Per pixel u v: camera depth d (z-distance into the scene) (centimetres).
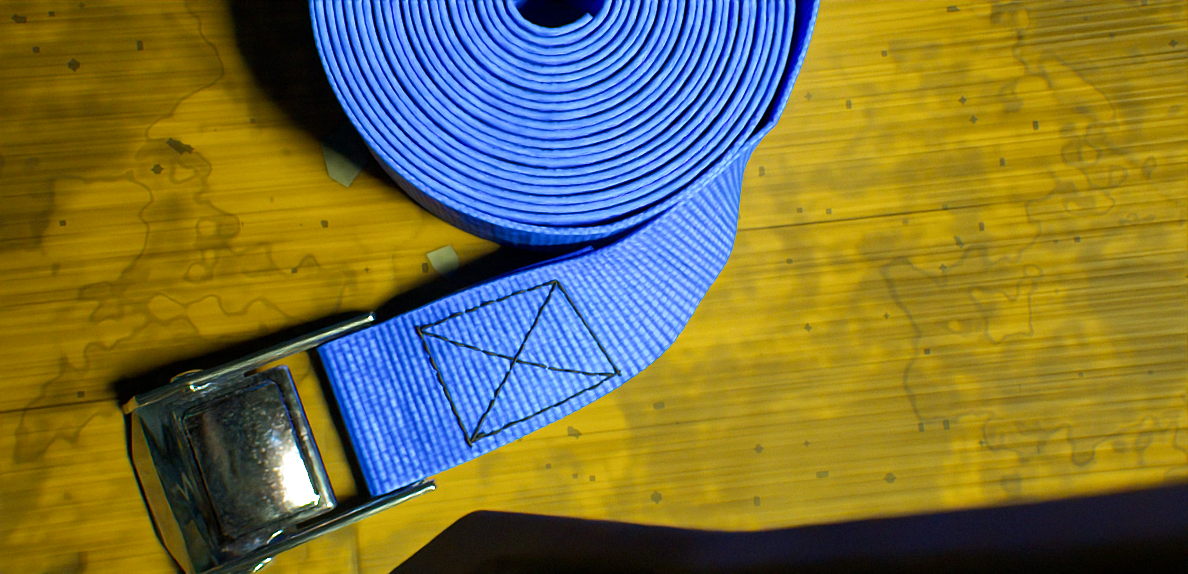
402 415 18.0
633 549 6.1
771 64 16.8
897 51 19.5
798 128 19.3
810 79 19.4
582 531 6.8
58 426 18.3
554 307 17.6
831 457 18.9
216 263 18.6
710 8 16.8
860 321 19.1
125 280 18.5
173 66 18.8
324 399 18.5
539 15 19.2
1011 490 19.0
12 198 18.5
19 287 18.4
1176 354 19.4
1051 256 19.4
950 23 19.6
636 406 18.8
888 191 19.3
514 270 17.5
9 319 18.4
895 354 19.1
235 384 17.7
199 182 18.7
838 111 19.4
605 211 16.5
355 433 18.0
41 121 18.6
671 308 18.3
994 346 19.2
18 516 18.1
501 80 16.7
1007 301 19.3
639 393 18.8
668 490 18.7
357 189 18.8
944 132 19.5
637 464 18.7
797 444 18.9
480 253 18.9
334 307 18.7
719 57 17.1
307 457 17.6
